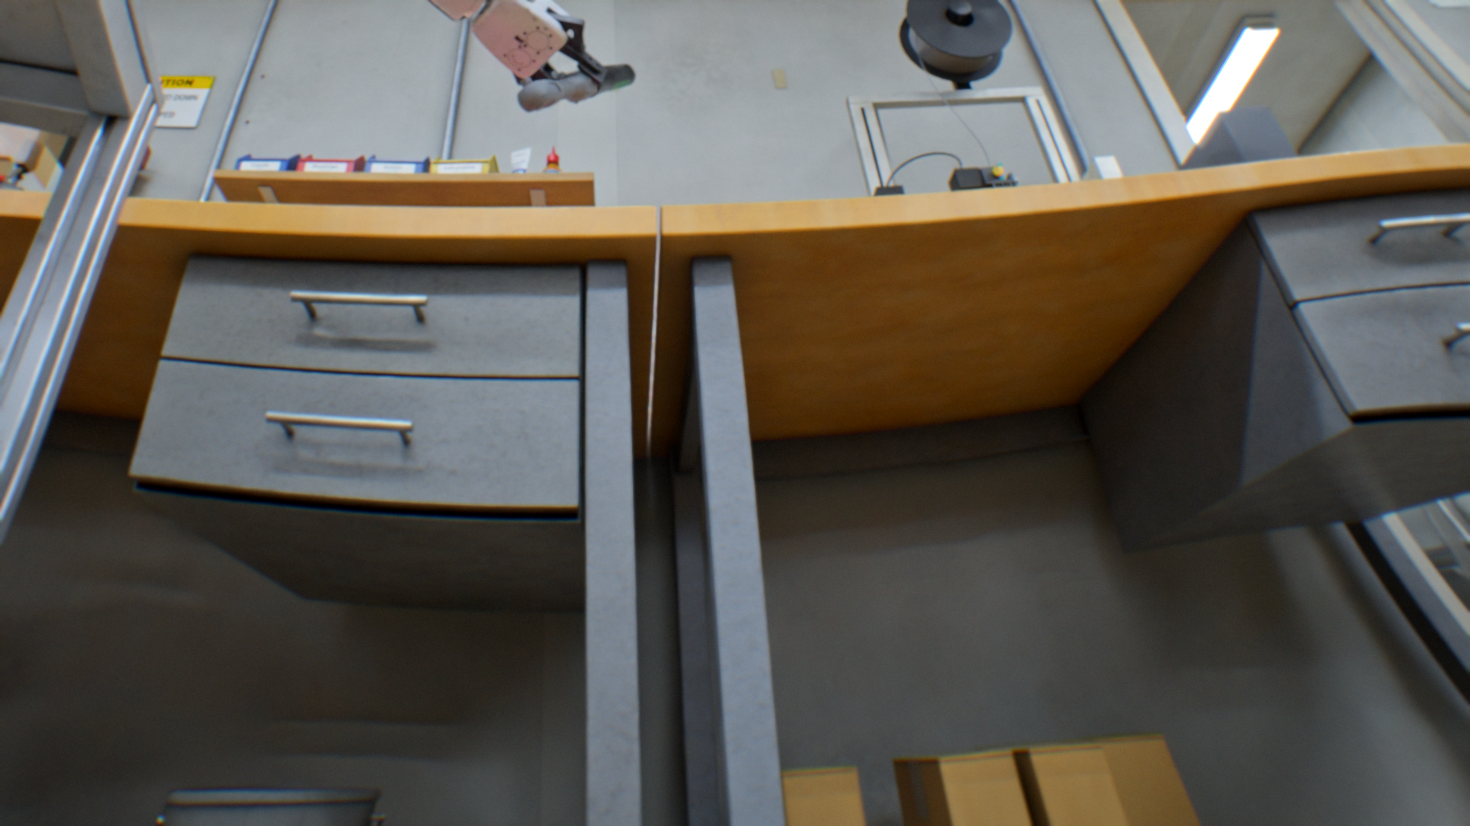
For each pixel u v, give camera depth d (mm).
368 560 819
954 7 1517
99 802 913
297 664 1032
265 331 791
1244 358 858
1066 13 2040
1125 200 845
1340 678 998
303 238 833
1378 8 2079
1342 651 1018
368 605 1103
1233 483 852
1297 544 1112
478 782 936
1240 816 906
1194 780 925
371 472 694
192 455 691
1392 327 752
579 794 927
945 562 1143
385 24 2016
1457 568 2774
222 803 626
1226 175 860
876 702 1001
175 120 1785
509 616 1102
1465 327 714
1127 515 1062
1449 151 869
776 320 968
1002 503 1205
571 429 731
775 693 1018
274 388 748
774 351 1026
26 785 926
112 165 570
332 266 850
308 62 1925
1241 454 844
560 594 941
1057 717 973
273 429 717
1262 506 930
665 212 853
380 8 2056
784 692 1018
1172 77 3401
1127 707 977
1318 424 736
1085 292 978
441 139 1770
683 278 892
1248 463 831
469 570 838
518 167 1612
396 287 835
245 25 2012
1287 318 794
